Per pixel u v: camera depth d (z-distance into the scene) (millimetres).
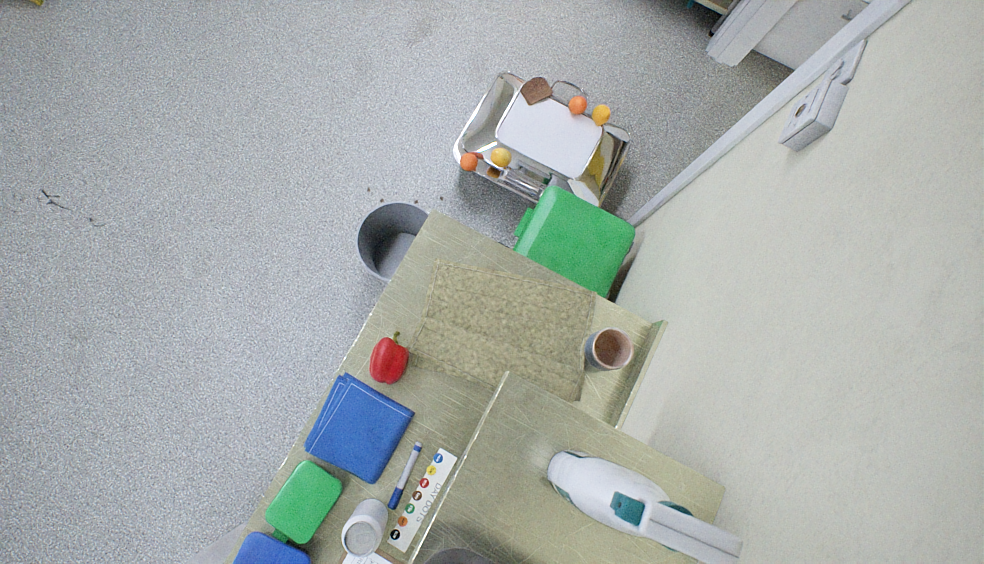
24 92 2151
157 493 1856
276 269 2054
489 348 1120
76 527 1818
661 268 1360
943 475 397
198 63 2224
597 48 2355
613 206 2194
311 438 1055
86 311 1977
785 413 606
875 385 503
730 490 629
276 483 1053
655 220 1691
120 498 1845
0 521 1808
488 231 2138
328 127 2196
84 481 1851
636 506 372
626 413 1064
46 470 1851
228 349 1977
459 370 1110
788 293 729
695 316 994
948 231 514
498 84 2069
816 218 761
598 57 2345
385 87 2251
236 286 2030
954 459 396
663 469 637
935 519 387
